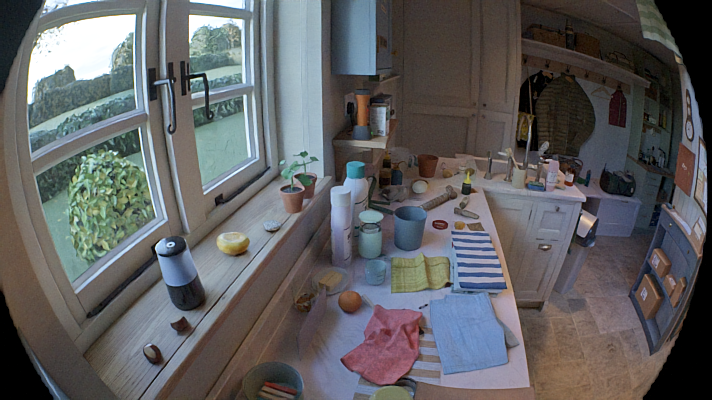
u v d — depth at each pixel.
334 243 0.974
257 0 0.859
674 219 1.186
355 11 0.965
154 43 0.510
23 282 0.145
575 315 1.753
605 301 1.791
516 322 0.738
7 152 0.187
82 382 0.199
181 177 0.646
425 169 1.734
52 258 0.317
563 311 1.824
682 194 1.178
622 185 2.478
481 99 2.544
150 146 0.574
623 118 2.586
